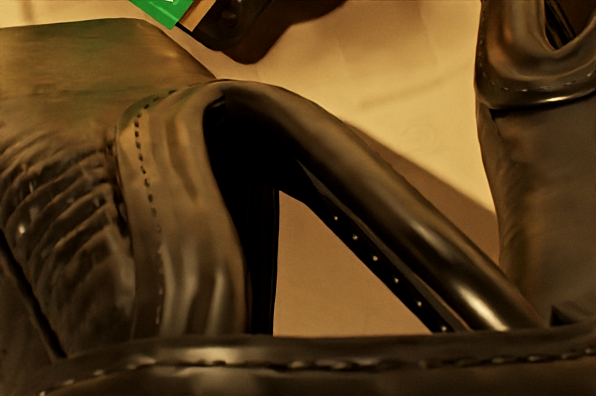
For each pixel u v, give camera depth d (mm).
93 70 178
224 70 266
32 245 135
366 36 260
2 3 267
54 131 150
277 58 264
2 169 148
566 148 173
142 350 99
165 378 96
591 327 106
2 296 134
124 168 138
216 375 96
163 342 99
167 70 178
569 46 183
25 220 138
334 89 266
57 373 103
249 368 97
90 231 130
